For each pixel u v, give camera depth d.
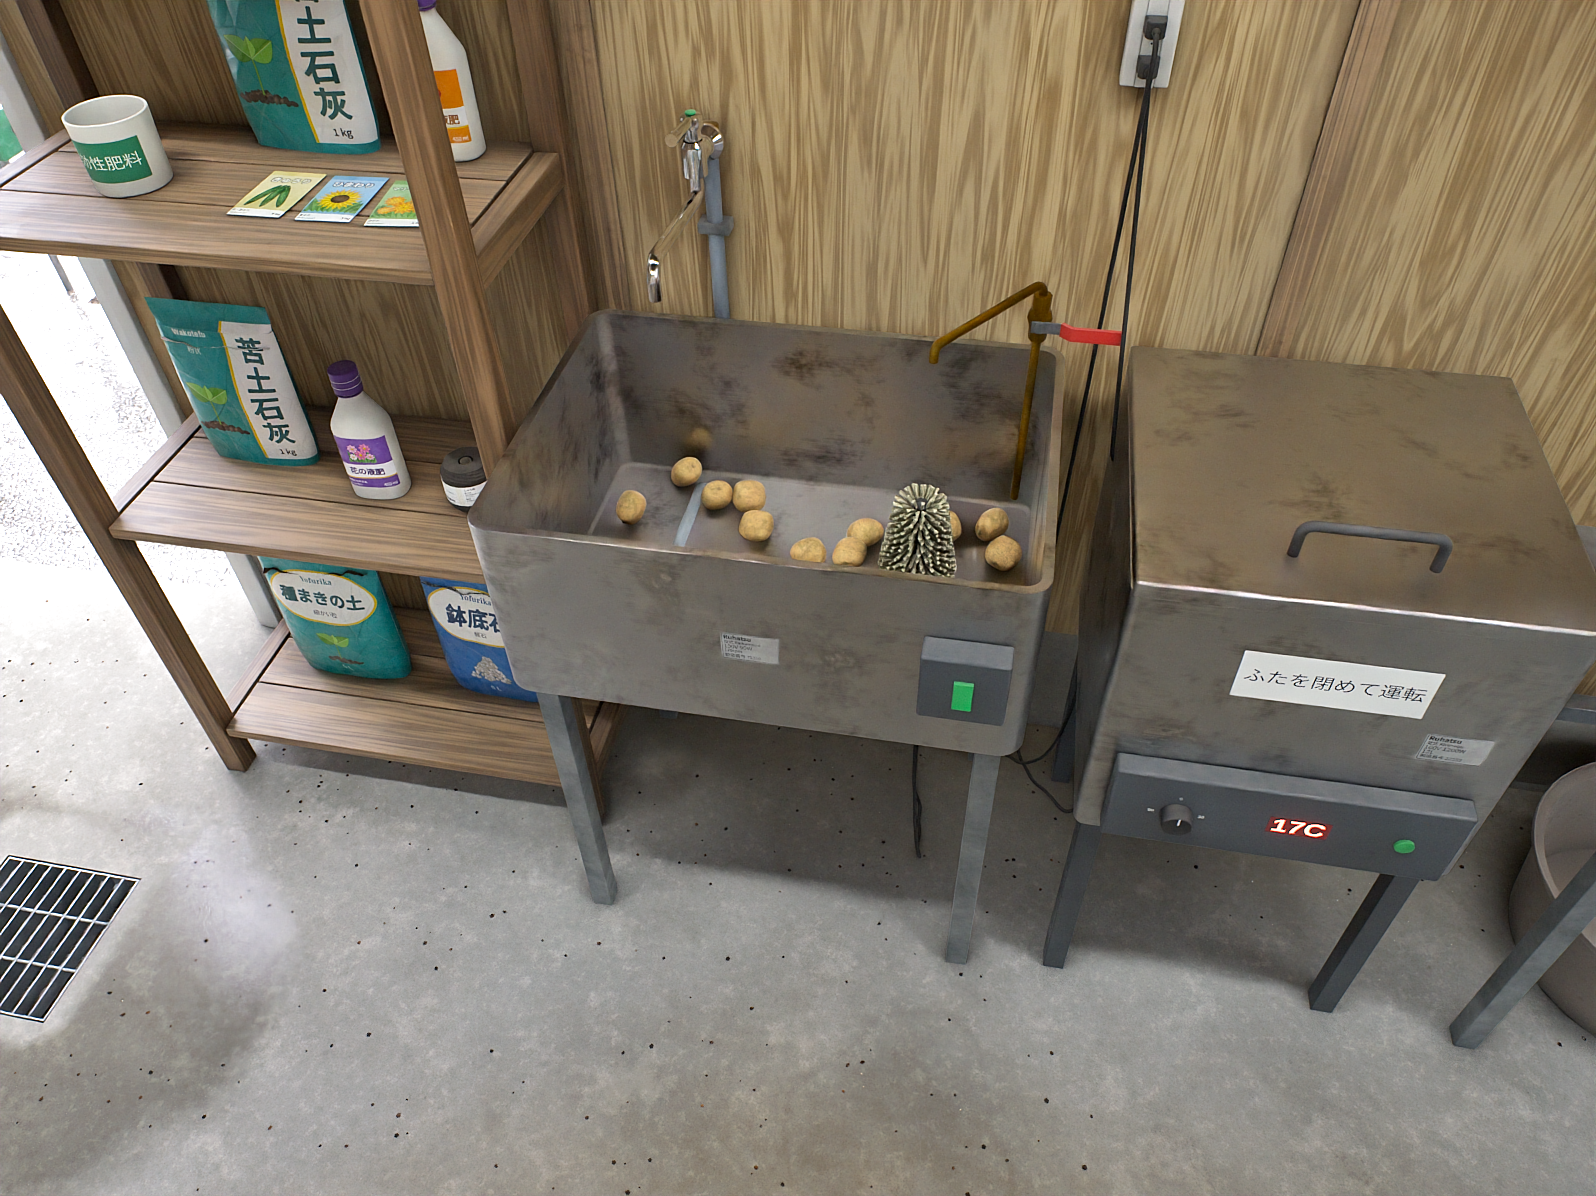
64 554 2.548
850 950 1.827
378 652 2.044
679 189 1.534
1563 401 1.500
